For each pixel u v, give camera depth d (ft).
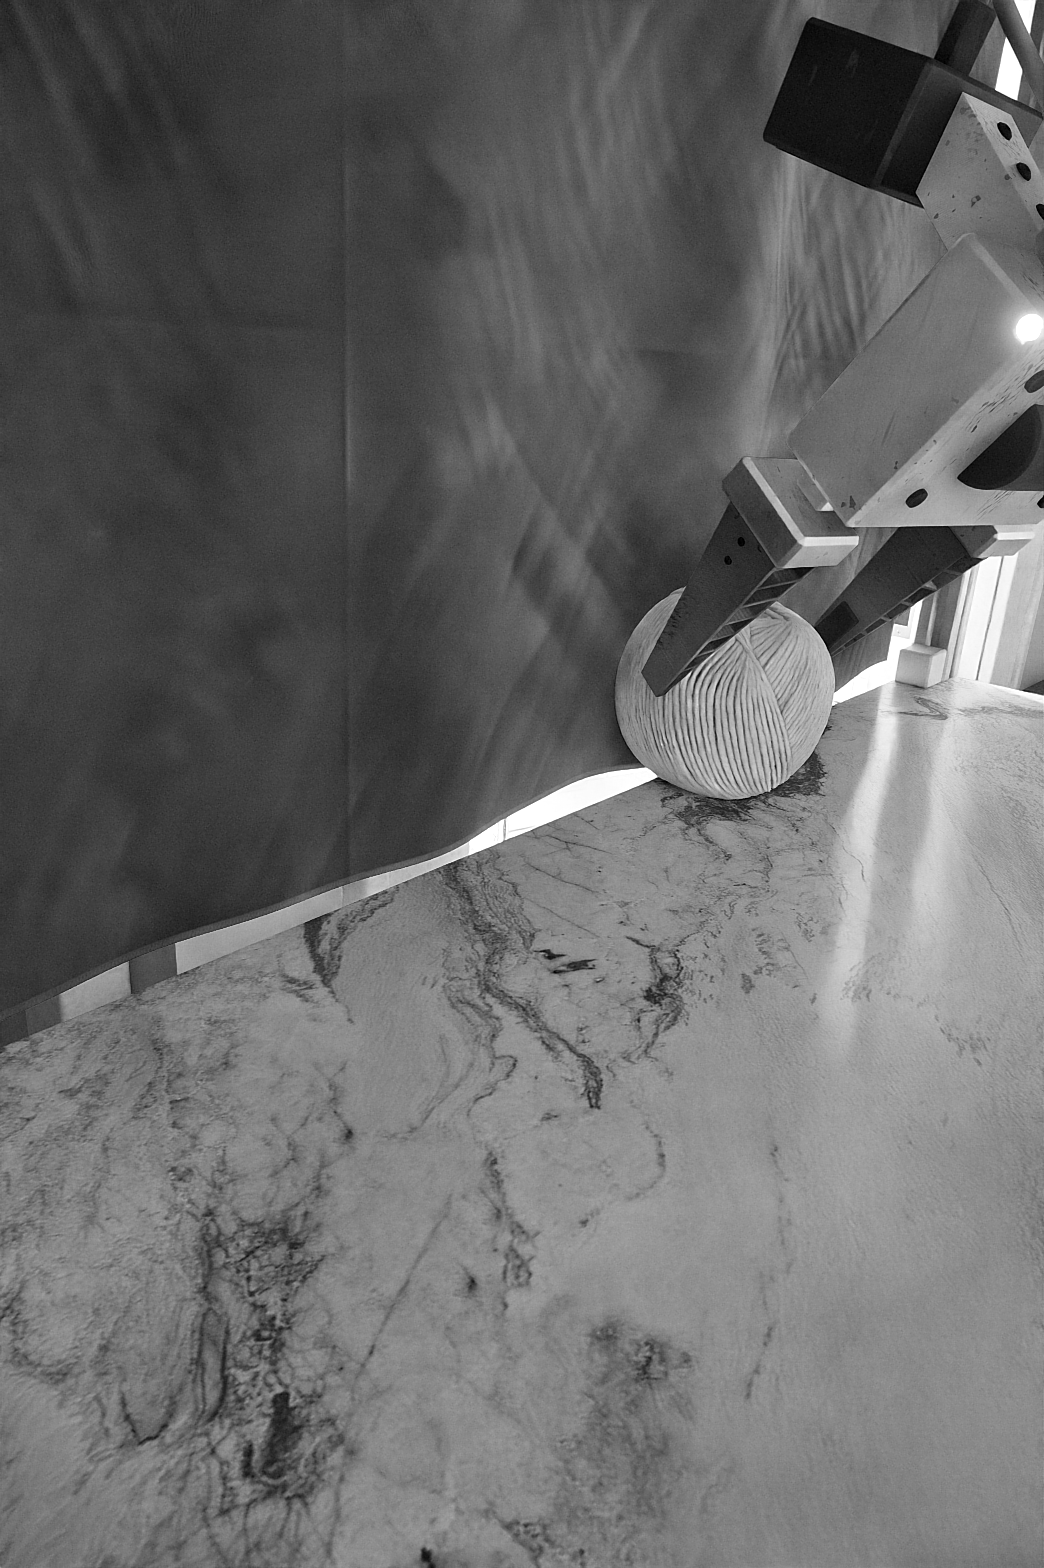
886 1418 0.879
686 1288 0.989
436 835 1.760
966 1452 0.856
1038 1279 1.023
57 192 1.105
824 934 1.611
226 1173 1.089
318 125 1.290
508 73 1.461
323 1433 0.839
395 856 1.715
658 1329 0.946
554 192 1.603
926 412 0.933
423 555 1.579
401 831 1.707
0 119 1.043
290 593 1.444
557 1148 1.151
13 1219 1.019
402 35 1.330
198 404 1.280
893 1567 0.771
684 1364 0.915
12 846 1.251
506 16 1.431
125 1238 1.005
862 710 2.652
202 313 1.251
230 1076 1.230
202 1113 1.170
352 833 1.647
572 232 1.658
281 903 1.584
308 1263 0.991
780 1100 1.246
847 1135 1.197
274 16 1.212
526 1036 1.333
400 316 1.441
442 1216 1.053
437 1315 0.946
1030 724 2.625
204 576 1.350
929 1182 1.136
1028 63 0.824
